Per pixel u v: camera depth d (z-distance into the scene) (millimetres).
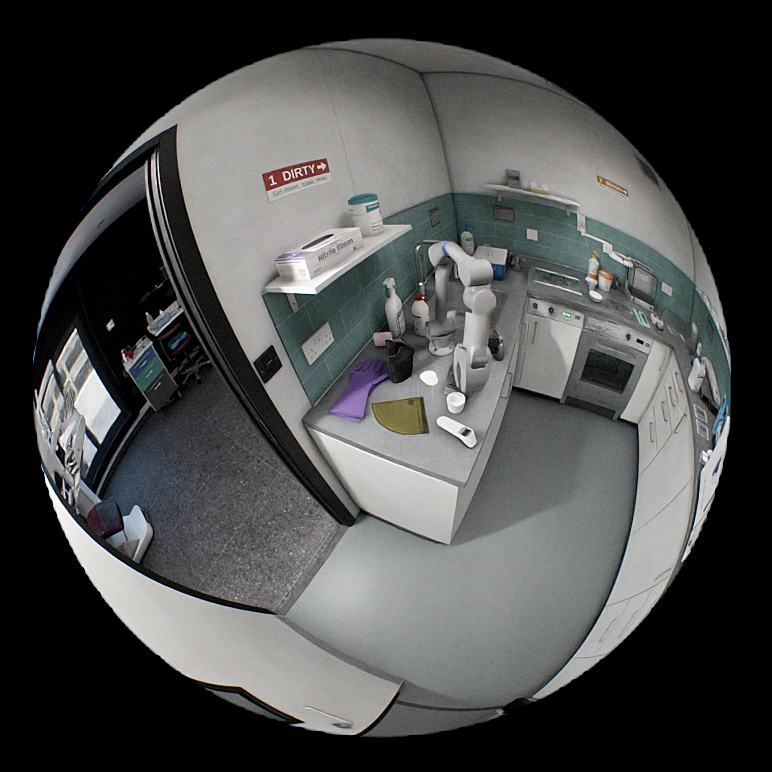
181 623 336
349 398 1058
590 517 1260
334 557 1484
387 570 1386
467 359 710
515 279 1545
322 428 1005
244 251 648
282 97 400
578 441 1676
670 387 935
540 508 1440
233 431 2351
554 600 957
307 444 1115
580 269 1584
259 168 549
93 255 1186
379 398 1057
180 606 441
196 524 1693
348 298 1100
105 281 1620
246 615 814
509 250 1854
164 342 2841
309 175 714
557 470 1581
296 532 1630
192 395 2877
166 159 256
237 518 1731
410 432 928
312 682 448
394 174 1097
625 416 1528
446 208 1696
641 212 787
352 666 799
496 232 1803
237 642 489
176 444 2355
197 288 552
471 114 1061
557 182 1188
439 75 753
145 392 2338
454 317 1650
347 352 1189
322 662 711
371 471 1045
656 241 842
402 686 734
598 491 1361
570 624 749
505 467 1707
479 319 664
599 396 1606
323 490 1268
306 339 964
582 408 1854
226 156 430
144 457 2290
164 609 329
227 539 1604
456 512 1015
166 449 2327
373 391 1087
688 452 543
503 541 1365
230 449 2208
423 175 1325
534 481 1581
